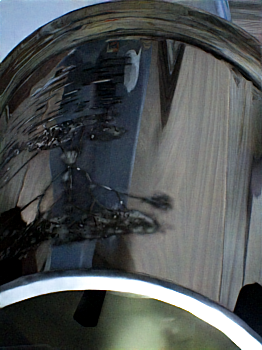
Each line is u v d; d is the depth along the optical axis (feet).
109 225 0.697
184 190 0.749
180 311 1.046
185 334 1.004
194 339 0.989
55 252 0.678
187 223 0.717
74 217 0.709
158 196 0.733
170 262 0.674
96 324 1.024
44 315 0.996
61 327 0.997
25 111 0.913
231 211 0.762
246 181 0.815
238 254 0.726
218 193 0.770
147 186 0.741
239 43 0.966
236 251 0.726
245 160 0.840
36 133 0.849
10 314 0.948
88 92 0.872
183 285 0.638
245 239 0.749
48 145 0.816
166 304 1.065
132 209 0.714
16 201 0.765
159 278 0.635
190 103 0.862
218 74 0.930
